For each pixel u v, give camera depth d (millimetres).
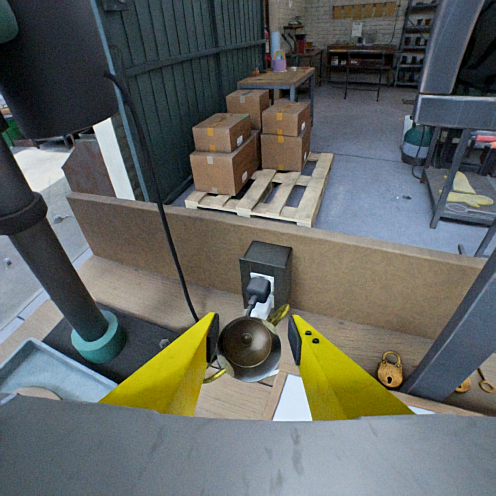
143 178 2106
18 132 4961
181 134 2518
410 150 2747
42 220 297
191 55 2307
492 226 1384
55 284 331
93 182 2467
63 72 251
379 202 2316
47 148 4475
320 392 84
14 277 1946
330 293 459
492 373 382
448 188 1774
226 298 551
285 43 5151
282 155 2469
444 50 114
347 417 59
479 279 189
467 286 352
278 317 142
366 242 384
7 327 1584
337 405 67
